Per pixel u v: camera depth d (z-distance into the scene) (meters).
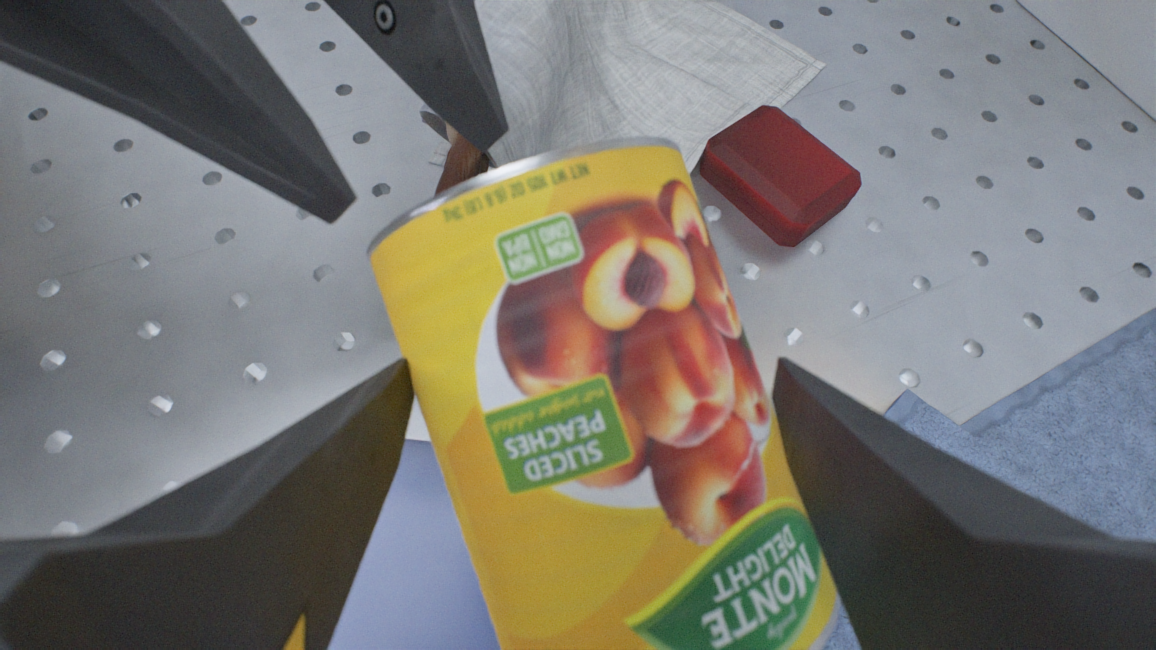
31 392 0.330
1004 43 0.512
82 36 0.111
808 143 0.406
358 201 0.401
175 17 0.092
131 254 0.373
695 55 0.483
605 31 0.454
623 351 0.105
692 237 0.119
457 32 0.140
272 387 0.338
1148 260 0.412
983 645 0.070
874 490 0.089
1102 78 0.498
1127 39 0.476
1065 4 0.506
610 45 0.453
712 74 0.474
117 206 0.389
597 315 0.105
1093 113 0.478
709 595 0.103
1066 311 0.390
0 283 0.360
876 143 0.450
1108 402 0.356
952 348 0.373
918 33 0.513
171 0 0.092
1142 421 0.352
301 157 0.105
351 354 0.350
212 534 0.071
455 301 0.109
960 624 0.073
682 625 0.103
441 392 0.115
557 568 0.106
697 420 0.108
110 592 0.058
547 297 0.105
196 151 0.112
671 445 0.105
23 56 0.104
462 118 0.150
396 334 0.127
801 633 0.109
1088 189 0.440
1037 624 0.062
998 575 0.067
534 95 0.291
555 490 0.105
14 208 0.384
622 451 0.104
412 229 0.111
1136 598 0.052
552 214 0.105
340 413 0.101
